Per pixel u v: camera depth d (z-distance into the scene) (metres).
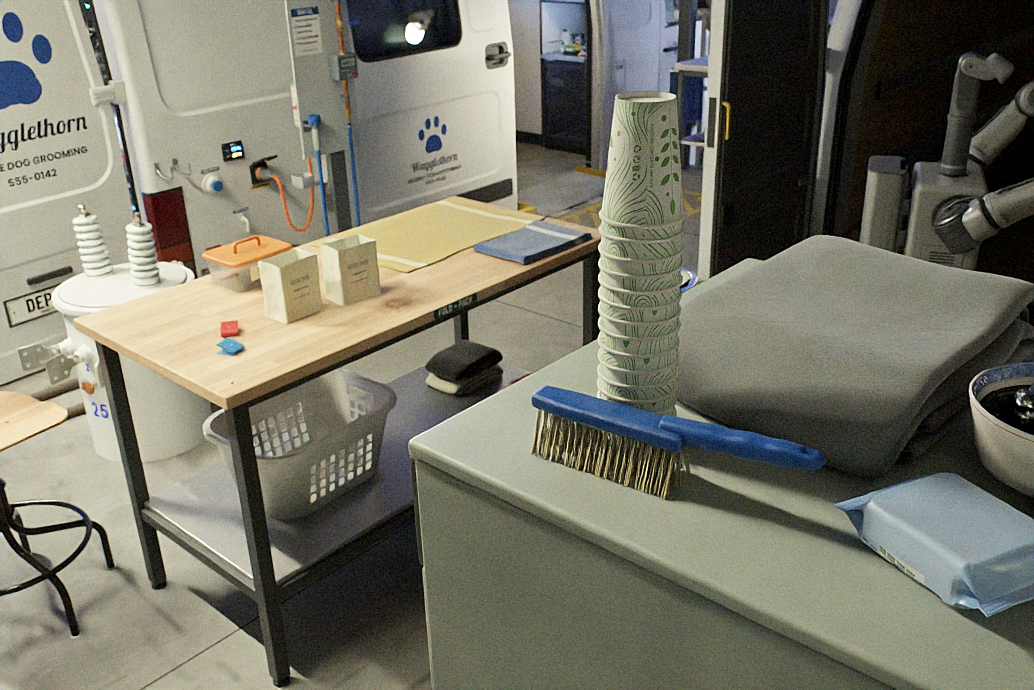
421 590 2.829
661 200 0.865
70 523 2.839
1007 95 6.493
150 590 2.866
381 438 2.806
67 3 3.962
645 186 0.859
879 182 2.486
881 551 0.784
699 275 4.149
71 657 2.619
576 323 4.550
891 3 4.642
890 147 5.192
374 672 2.535
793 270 1.150
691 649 0.814
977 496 0.792
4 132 3.891
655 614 0.830
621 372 0.934
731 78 3.817
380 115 5.135
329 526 2.617
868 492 0.880
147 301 2.625
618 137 0.859
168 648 2.640
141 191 4.443
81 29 4.029
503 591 0.967
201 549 2.571
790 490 0.887
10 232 3.991
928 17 5.067
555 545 0.889
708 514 0.857
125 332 2.438
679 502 0.875
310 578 2.480
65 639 2.684
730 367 0.988
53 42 3.962
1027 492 0.839
